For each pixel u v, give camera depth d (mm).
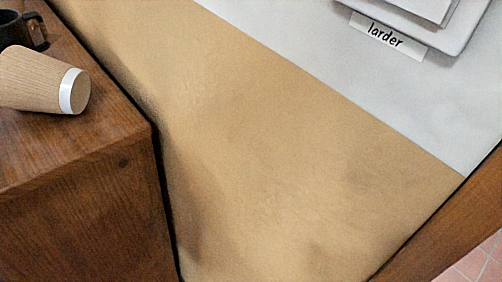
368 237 253
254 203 386
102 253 635
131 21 445
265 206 368
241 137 343
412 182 199
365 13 167
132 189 583
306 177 284
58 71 444
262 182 349
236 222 458
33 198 439
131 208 614
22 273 509
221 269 629
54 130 466
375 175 221
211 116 376
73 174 466
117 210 588
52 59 458
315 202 289
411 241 211
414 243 208
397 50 171
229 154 382
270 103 279
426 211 200
